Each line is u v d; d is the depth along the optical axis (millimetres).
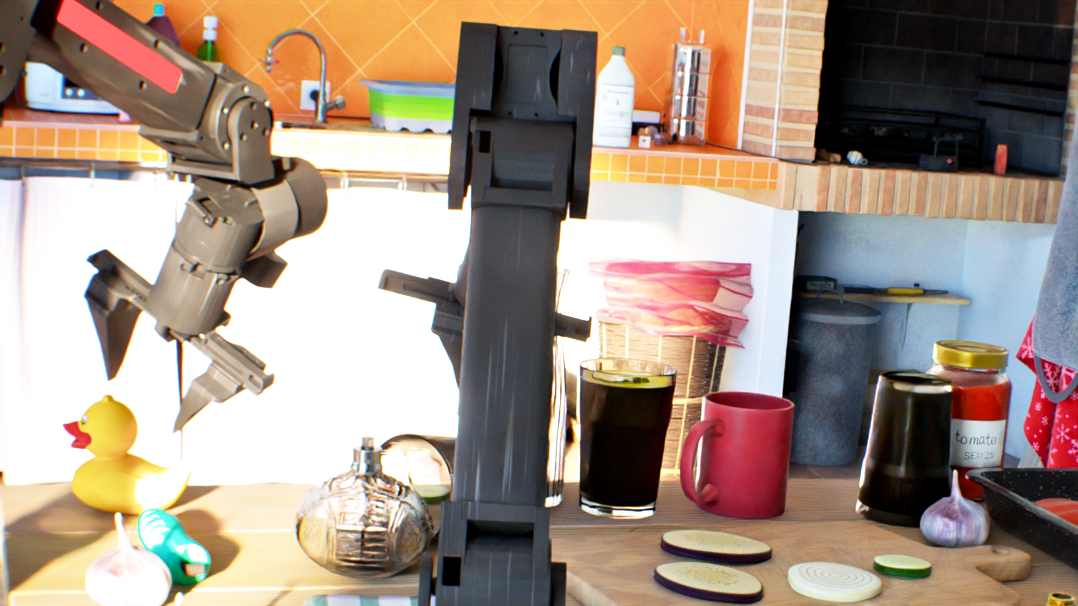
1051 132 5995
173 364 4892
